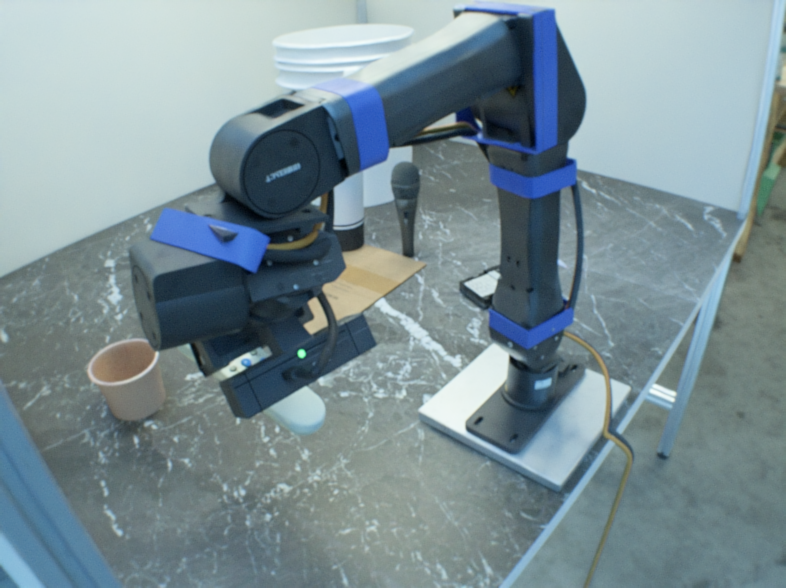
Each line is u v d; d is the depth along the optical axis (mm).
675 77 1154
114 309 982
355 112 362
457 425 691
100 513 612
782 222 2816
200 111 1368
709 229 1121
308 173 370
